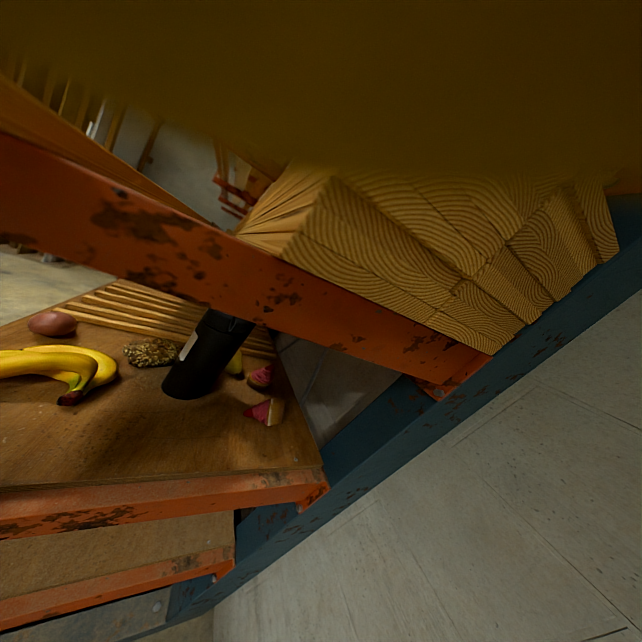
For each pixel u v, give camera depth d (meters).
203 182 3.374
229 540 0.511
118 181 0.164
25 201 0.097
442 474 0.407
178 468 0.297
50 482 0.231
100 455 0.272
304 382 0.890
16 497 0.221
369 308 0.193
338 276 0.138
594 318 0.311
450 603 0.330
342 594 0.446
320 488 0.398
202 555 0.480
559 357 0.357
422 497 0.415
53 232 0.105
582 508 0.280
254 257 0.140
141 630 0.577
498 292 0.196
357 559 0.453
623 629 0.230
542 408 0.346
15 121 0.083
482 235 0.154
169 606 0.623
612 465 0.277
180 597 0.600
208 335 0.353
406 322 0.218
